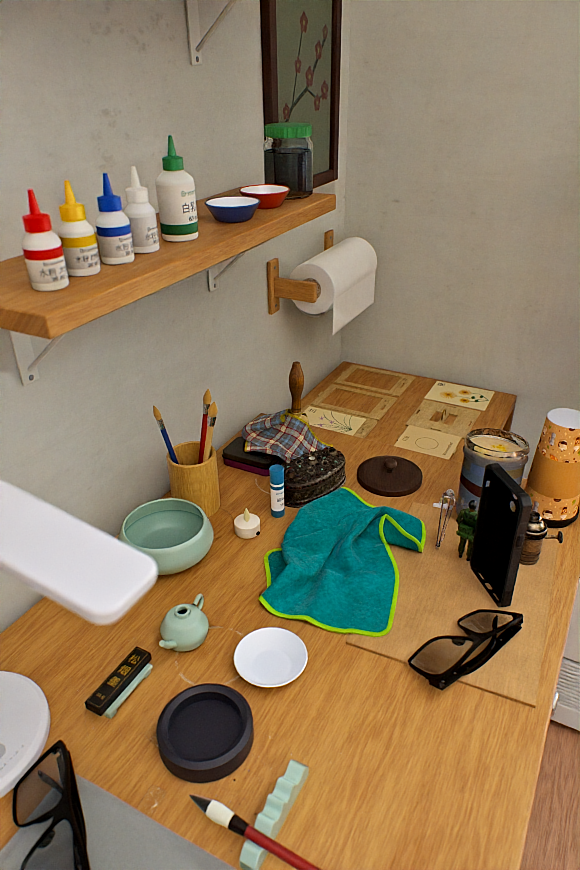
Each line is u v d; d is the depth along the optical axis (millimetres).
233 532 934
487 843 567
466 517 834
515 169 1224
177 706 661
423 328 1459
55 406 800
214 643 759
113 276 630
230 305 1099
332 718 672
